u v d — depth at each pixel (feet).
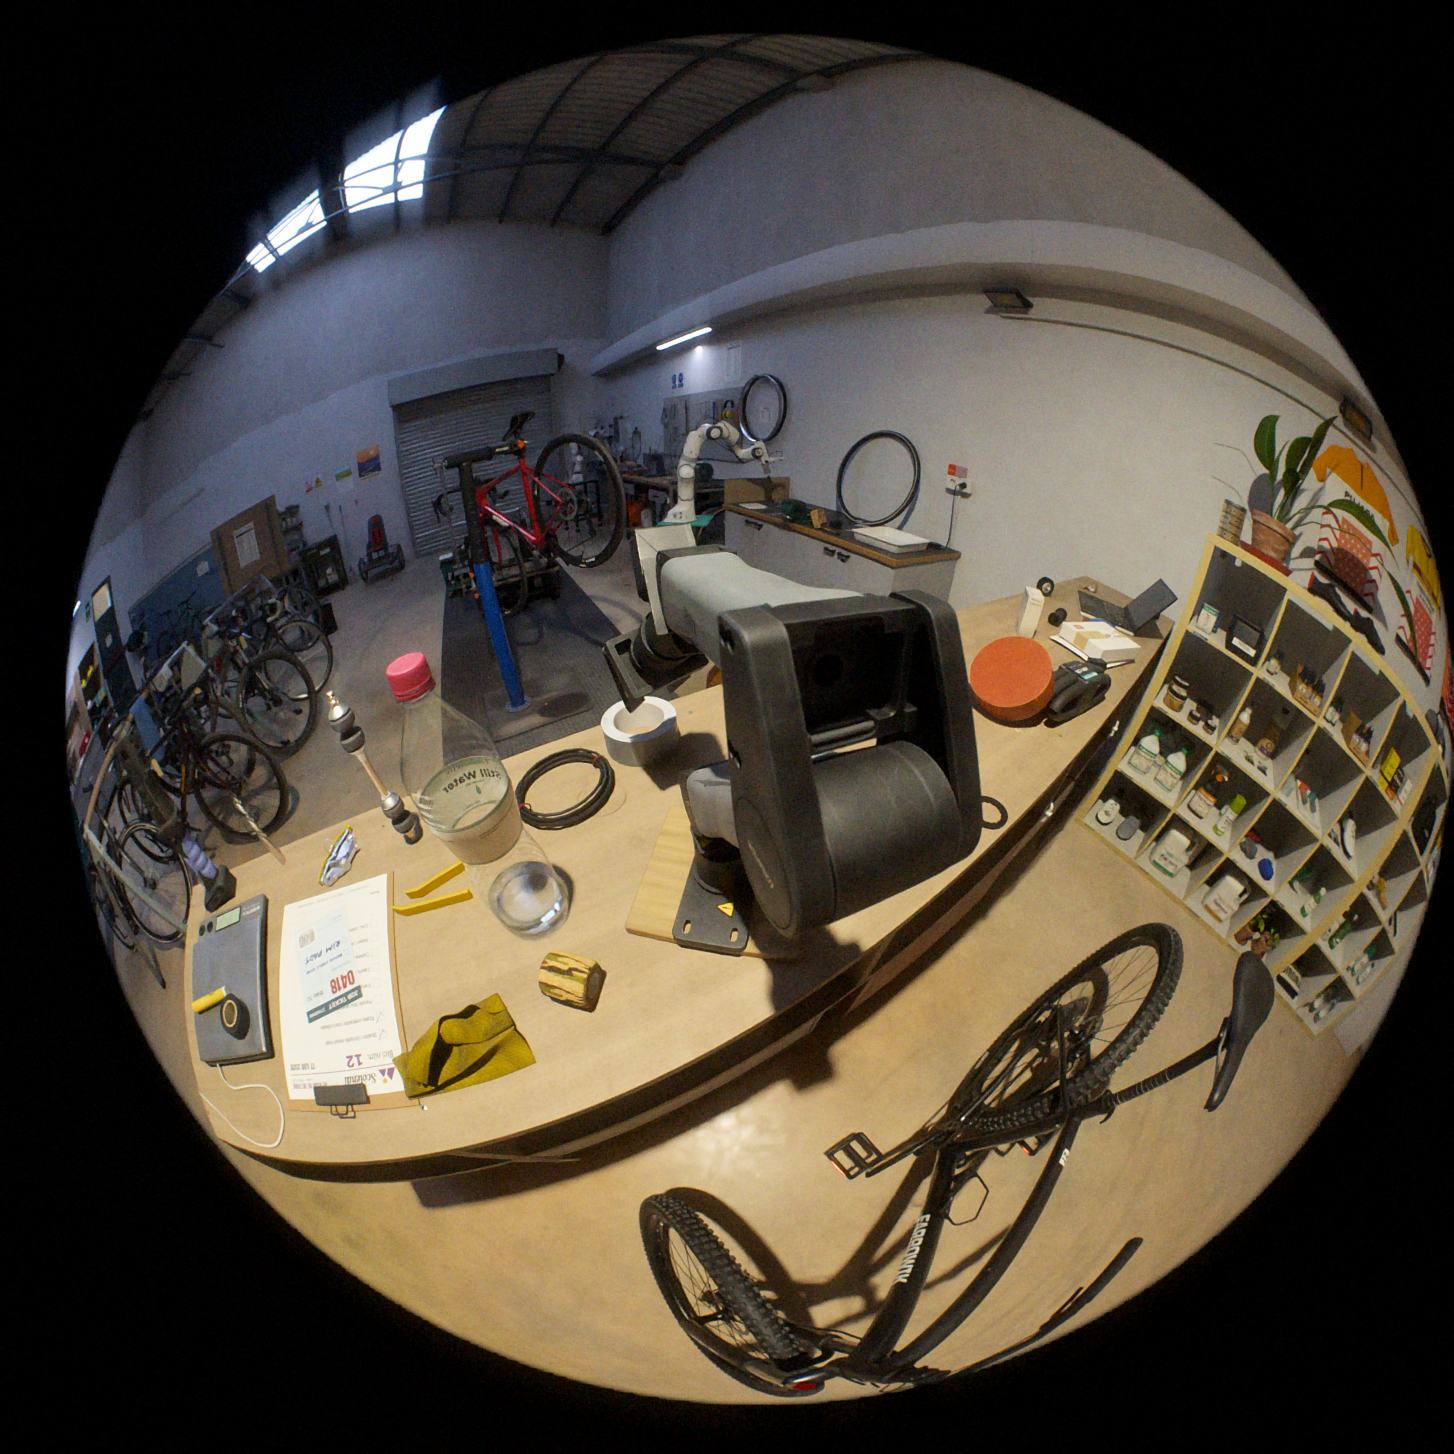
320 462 12.210
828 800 0.495
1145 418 3.901
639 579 1.341
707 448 13.721
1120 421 4.278
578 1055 1.037
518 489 19.953
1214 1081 0.684
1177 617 4.767
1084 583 5.371
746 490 10.686
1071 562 6.083
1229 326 1.677
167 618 7.912
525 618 11.271
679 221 9.376
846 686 0.600
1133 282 2.368
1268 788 3.034
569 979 1.109
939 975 4.203
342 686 8.478
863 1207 2.196
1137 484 4.545
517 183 6.693
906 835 0.494
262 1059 0.532
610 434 20.912
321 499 13.288
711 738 2.286
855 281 6.001
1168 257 1.463
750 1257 1.778
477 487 6.815
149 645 6.518
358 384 11.287
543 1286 1.080
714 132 5.054
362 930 1.187
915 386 7.019
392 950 1.168
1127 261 2.080
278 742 6.539
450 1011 1.057
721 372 11.611
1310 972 2.147
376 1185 1.329
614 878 1.593
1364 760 1.554
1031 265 3.357
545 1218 1.831
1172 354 2.897
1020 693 2.300
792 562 9.269
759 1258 1.769
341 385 10.642
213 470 7.130
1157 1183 1.303
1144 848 4.908
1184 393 3.120
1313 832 2.350
